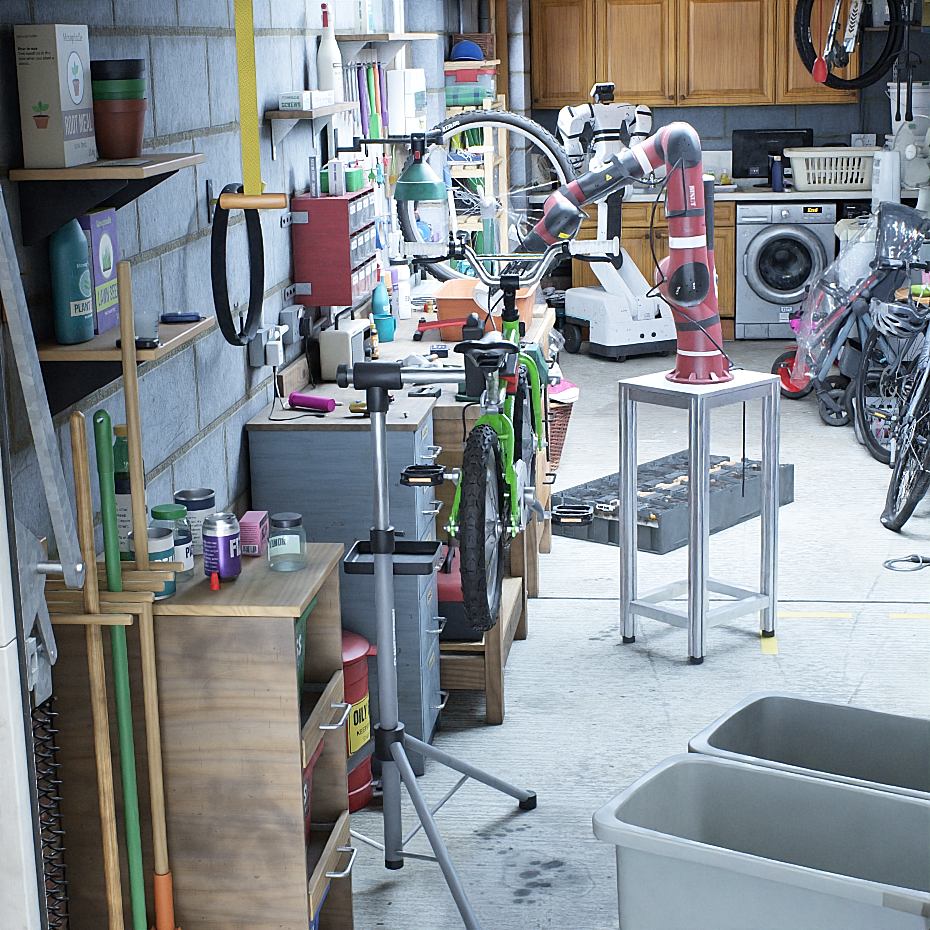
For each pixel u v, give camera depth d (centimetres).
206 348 421.0
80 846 324.4
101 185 301.3
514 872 415.0
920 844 236.1
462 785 464.2
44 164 298.6
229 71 441.0
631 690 528.8
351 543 459.0
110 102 317.8
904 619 586.6
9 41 299.5
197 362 413.5
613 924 389.5
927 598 607.7
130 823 299.8
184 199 402.5
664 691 527.3
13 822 240.3
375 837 435.0
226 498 439.5
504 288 396.4
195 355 411.8
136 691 316.3
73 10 330.2
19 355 227.5
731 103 1119.7
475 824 440.9
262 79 474.6
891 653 554.9
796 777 244.2
